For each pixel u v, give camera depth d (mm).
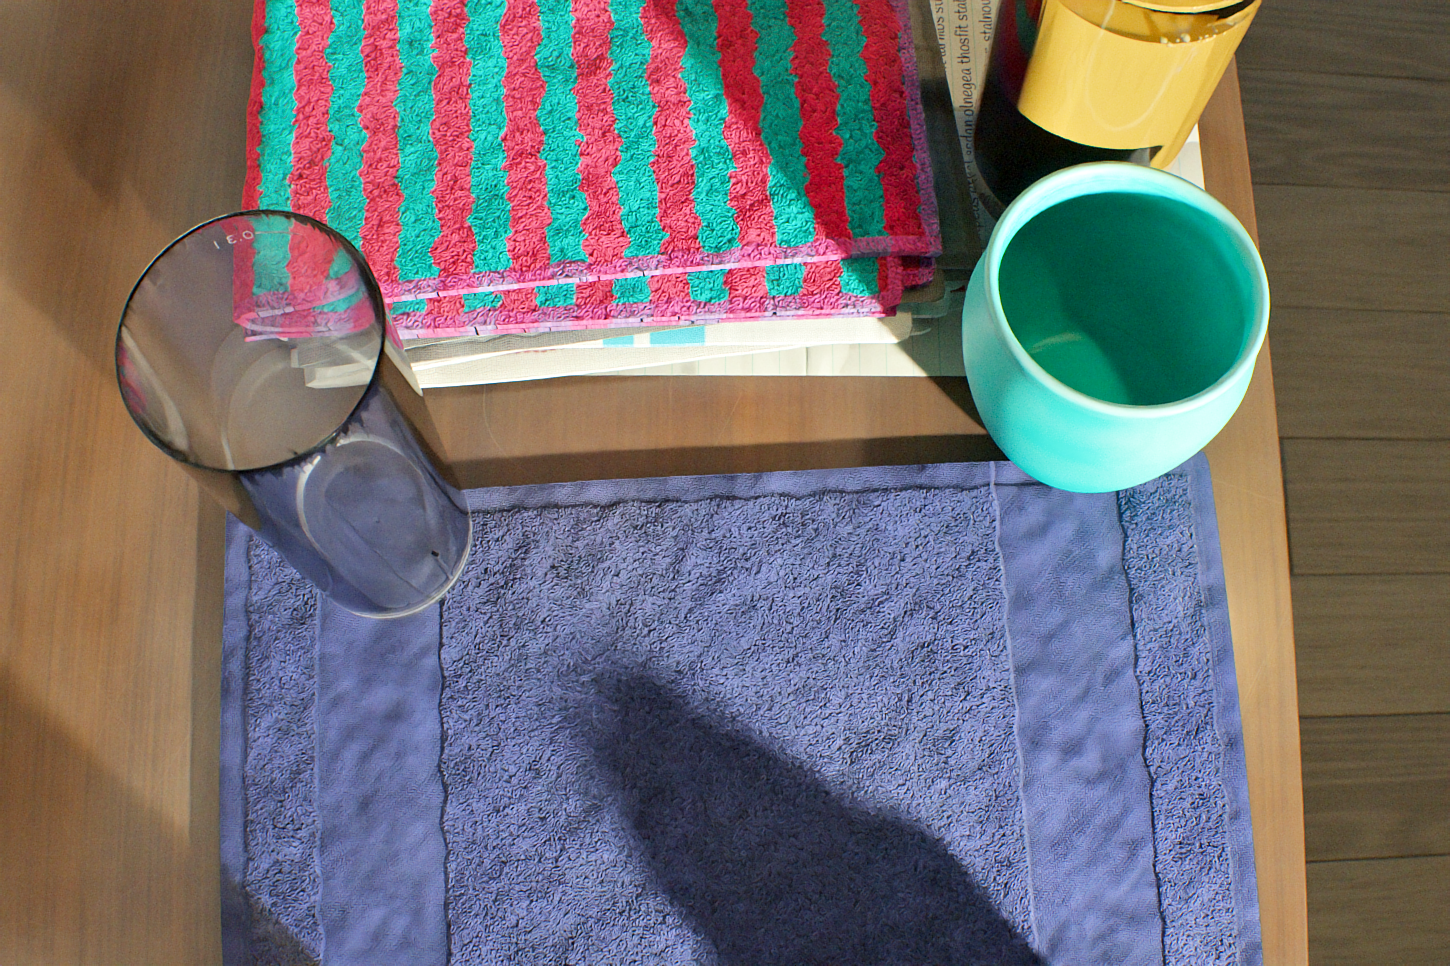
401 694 495
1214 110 552
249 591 503
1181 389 509
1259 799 491
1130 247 497
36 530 512
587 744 491
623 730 493
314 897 479
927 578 505
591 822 485
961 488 512
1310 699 1405
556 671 497
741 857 483
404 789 488
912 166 503
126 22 562
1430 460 1462
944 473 514
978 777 489
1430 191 1535
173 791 491
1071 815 486
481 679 496
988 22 560
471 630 500
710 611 502
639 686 496
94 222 541
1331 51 1574
